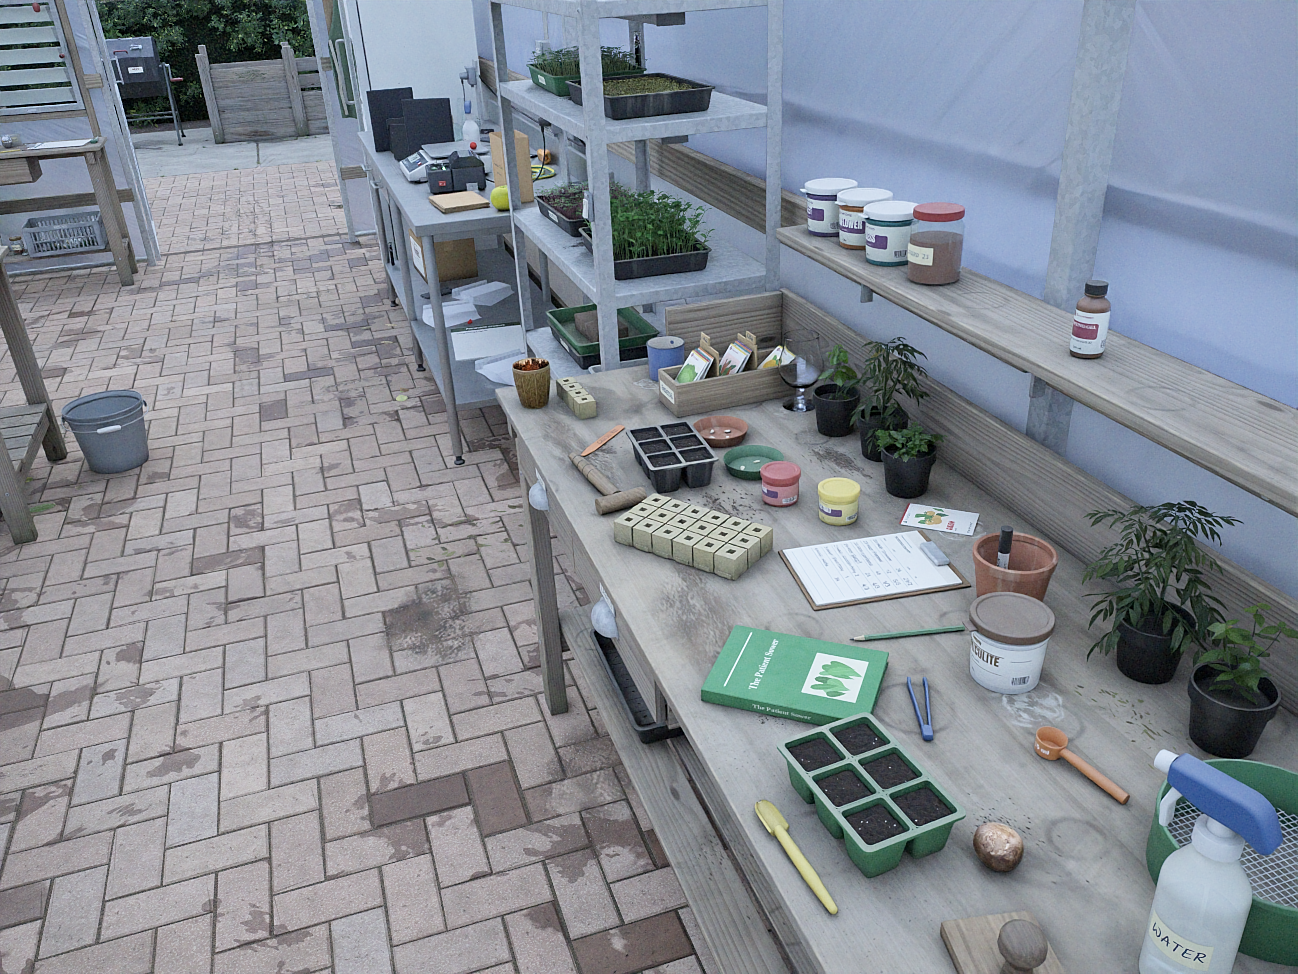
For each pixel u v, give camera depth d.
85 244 6.324
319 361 5.061
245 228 7.597
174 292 6.226
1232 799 0.856
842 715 1.286
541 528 2.418
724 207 2.857
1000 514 1.739
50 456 4.179
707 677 1.365
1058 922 1.033
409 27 5.373
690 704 1.348
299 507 3.735
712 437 2.037
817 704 1.307
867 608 1.519
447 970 2.020
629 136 2.255
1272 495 1.121
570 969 2.008
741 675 1.365
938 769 1.225
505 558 3.359
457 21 5.430
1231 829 0.865
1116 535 1.514
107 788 2.512
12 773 2.577
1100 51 1.490
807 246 2.043
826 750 1.189
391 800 2.429
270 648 2.987
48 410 4.103
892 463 1.772
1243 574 1.317
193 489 3.905
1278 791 1.116
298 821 2.385
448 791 2.444
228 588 3.279
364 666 2.887
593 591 1.813
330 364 5.018
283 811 2.415
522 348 4.347
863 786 1.136
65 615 3.187
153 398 4.735
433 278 3.647
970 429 1.813
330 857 2.287
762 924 1.761
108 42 10.649
